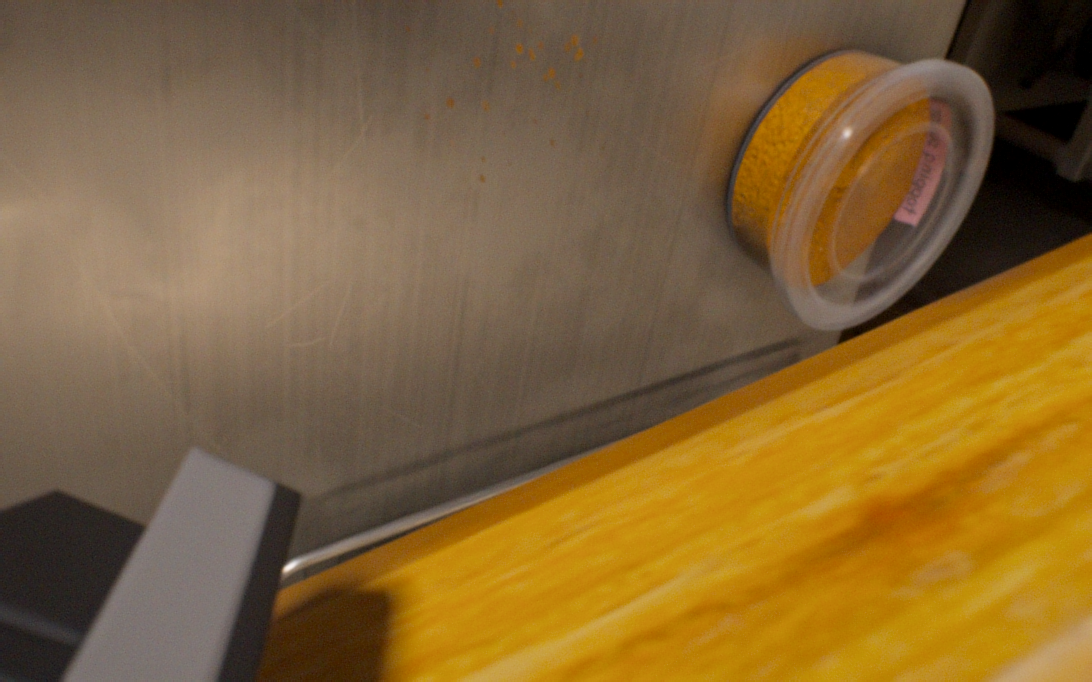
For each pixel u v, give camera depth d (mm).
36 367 277
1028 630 51
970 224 1805
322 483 367
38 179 250
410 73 296
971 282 1598
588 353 418
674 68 358
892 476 71
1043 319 93
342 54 280
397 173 312
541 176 348
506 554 75
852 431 80
